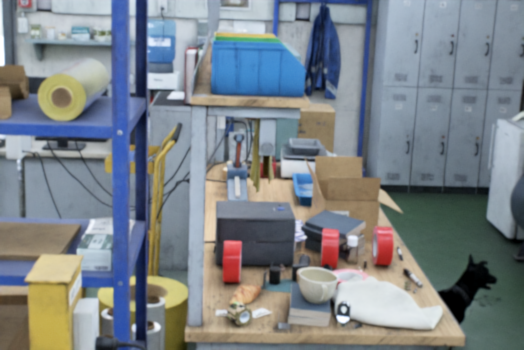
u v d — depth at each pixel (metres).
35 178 4.566
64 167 4.487
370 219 2.800
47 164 4.550
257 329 2.066
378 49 6.743
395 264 2.592
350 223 2.647
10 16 6.657
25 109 2.112
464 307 3.610
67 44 6.808
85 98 1.958
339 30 6.879
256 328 2.072
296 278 2.405
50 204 4.607
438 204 6.445
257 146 2.136
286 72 1.951
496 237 5.639
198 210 1.993
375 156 6.749
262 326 2.086
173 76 6.479
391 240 2.520
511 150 5.474
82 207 4.620
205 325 2.078
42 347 1.557
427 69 6.505
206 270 2.473
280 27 6.851
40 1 6.717
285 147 3.816
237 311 2.070
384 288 2.193
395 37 6.432
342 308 2.152
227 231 2.478
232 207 2.581
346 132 7.098
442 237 5.591
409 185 6.755
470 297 3.613
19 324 2.340
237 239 2.486
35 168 4.552
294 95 1.966
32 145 4.639
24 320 2.375
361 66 6.962
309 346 2.095
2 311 2.426
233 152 4.474
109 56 6.847
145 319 2.540
